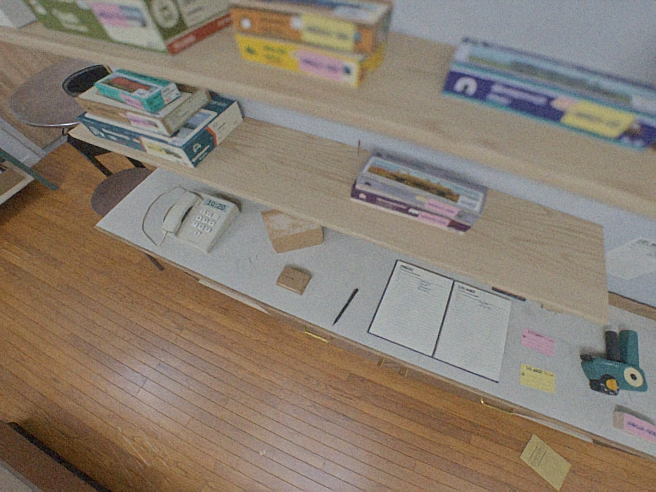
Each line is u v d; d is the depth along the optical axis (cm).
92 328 154.8
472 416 137.2
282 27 29.8
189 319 160.3
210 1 37.8
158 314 161.0
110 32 36.8
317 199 60.8
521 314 79.3
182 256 86.5
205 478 120.3
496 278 51.9
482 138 29.0
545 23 34.7
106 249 183.1
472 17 37.5
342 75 32.2
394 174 52.9
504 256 54.5
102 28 36.7
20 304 160.3
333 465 125.0
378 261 87.7
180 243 89.0
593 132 29.1
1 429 115.4
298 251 88.8
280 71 35.2
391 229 57.2
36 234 187.6
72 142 124.8
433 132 29.2
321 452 127.8
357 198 58.9
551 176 27.1
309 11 27.7
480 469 124.8
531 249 55.5
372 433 132.6
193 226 88.2
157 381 141.7
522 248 55.6
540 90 27.8
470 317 77.3
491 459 127.0
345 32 28.0
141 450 124.9
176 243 89.0
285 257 87.5
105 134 66.9
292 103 32.6
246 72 35.0
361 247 90.2
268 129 73.1
